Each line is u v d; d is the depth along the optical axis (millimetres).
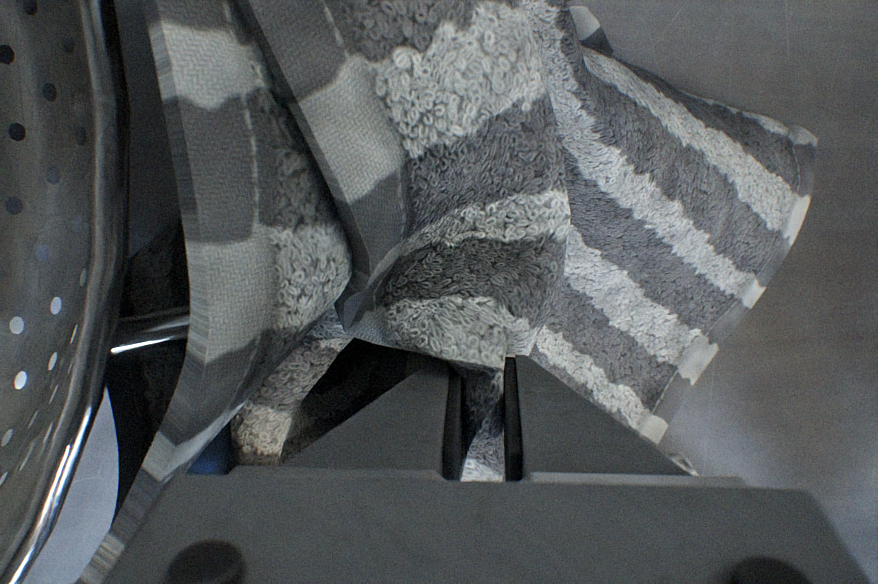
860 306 283
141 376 164
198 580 63
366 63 101
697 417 274
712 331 261
